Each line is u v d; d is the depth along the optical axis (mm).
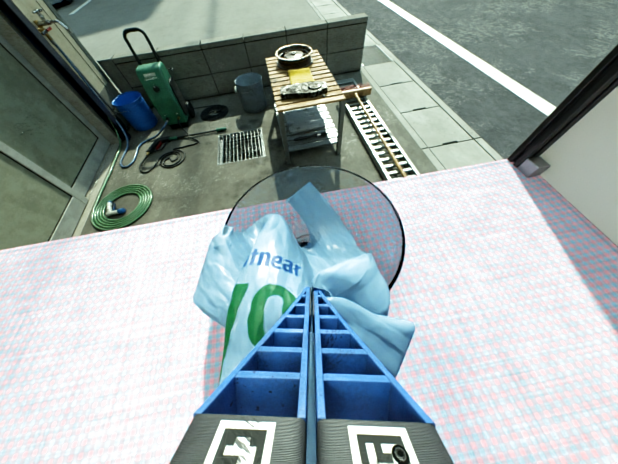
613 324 286
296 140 1561
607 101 323
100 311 346
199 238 407
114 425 268
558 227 365
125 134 1849
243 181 1552
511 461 227
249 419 68
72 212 1426
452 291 323
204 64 2013
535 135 397
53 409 281
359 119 1848
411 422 67
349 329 118
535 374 264
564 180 390
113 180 1662
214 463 57
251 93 1856
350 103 1991
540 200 396
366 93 1919
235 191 1505
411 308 314
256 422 67
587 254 337
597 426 236
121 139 1952
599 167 344
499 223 377
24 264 405
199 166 1675
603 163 338
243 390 86
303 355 97
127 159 1790
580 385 256
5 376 306
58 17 1569
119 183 1639
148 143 1890
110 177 1684
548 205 389
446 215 394
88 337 326
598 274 320
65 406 282
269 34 1917
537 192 406
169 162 1729
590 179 356
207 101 2208
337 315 133
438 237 372
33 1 1416
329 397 85
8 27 1247
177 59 1944
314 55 1626
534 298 309
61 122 1527
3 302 367
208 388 281
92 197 1578
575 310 297
